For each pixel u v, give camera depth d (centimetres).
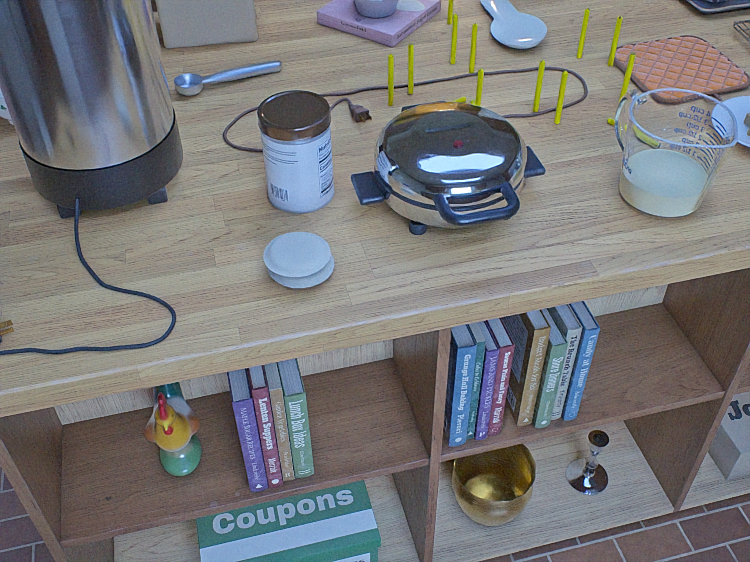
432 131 110.9
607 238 111.0
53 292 104.7
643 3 160.2
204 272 107.0
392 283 105.2
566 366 130.9
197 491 131.3
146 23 102.3
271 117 107.9
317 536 153.8
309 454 129.3
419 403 135.0
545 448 181.5
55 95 99.5
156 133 110.1
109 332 99.7
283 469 130.1
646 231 112.0
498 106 134.5
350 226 113.3
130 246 110.8
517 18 153.2
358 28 150.6
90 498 130.6
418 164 106.5
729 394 144.7
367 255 109.1
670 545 177.4
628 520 169.1
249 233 112.5
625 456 179.8
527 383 131.7
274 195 115.0
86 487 132.0
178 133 117.4
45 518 119.6
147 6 102.3
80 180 108.1
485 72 141.3
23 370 95.5
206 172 122.5
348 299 103.3
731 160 123.3
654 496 172.7
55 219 115.0
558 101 128.1
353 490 160.8
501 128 111.9
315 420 141.0
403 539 166.3
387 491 174.2
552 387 132.0
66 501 130.2
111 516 128.3
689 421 158.3
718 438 175.1
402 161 107.3
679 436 163.0
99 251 110.2
